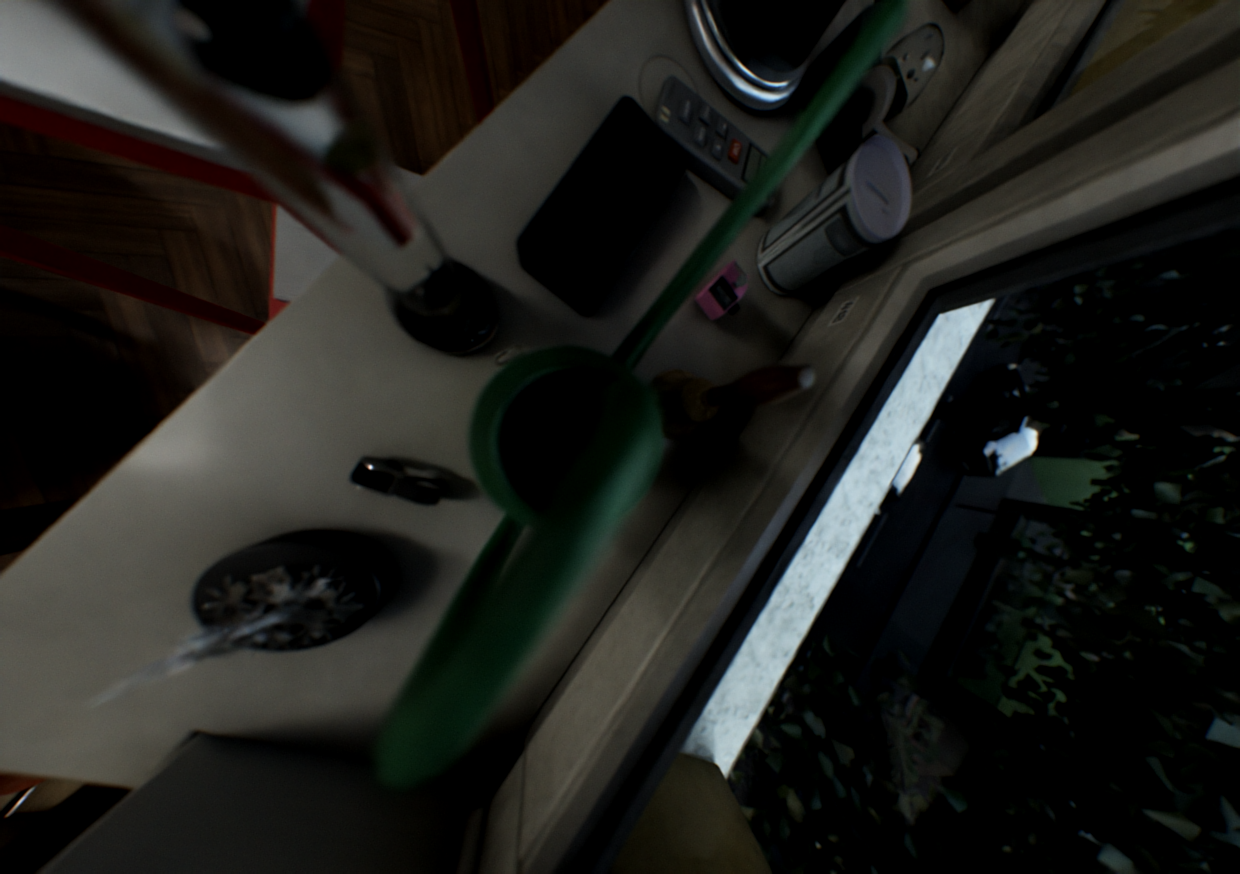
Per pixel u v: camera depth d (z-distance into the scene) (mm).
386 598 211
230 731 195
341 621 189
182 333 696
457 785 253
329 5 184
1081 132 192
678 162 249
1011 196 191
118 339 662
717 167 266
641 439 63
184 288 690
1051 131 200
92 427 661
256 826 176
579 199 223
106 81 138
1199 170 135
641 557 299
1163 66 163
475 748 256
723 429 320
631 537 292
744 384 175
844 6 323
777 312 332
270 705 202
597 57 236
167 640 180
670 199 271
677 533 248
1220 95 130
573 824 167
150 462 170
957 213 224
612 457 59
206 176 175
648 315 190
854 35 261
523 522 146
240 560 171
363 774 223
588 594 281
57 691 166
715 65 262
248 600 174
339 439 201
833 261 263
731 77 265
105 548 167
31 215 604
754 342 324
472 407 229
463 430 228
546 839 167
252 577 170
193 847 158
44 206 609
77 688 169
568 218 221
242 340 734
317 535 192
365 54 763
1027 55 296
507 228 225
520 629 54
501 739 264
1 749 161
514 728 267
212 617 169
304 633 179
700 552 210
